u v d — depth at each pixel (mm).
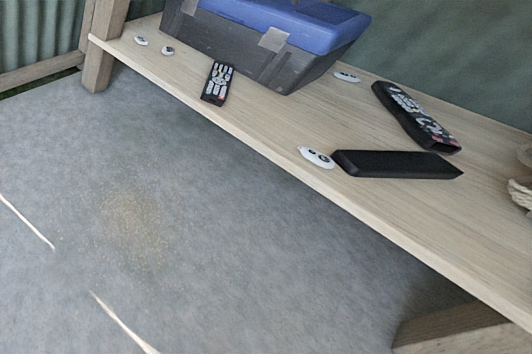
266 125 570
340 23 568
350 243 589
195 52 803
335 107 623
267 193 678
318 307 498
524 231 408
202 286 519
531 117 607
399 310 498
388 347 458
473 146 540
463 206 438
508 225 415
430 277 542
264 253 568
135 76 1060
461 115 614
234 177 712
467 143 546
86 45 1012
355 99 648
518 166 504
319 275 539
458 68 667
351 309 497
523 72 598
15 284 513
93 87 953
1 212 621
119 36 863
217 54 758
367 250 579
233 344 455
